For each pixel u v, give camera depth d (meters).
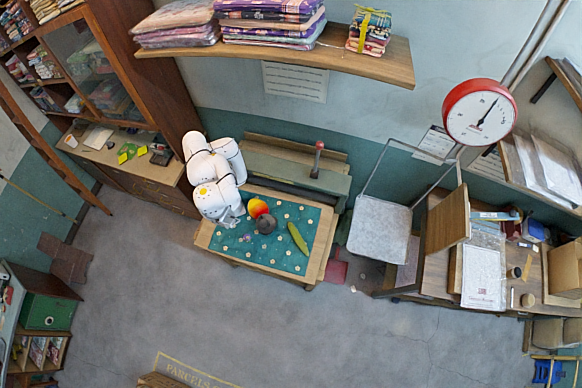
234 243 1.100
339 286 1.784
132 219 2.106
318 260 1.053
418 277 1.135
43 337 1.223
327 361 1.516
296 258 1.059
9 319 0.899
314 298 1.750
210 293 1.784
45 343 1.211
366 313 1.671
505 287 0.919
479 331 1.479
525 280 0.914
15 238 1.278
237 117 1.285
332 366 1.495
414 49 0.638
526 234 0.995
